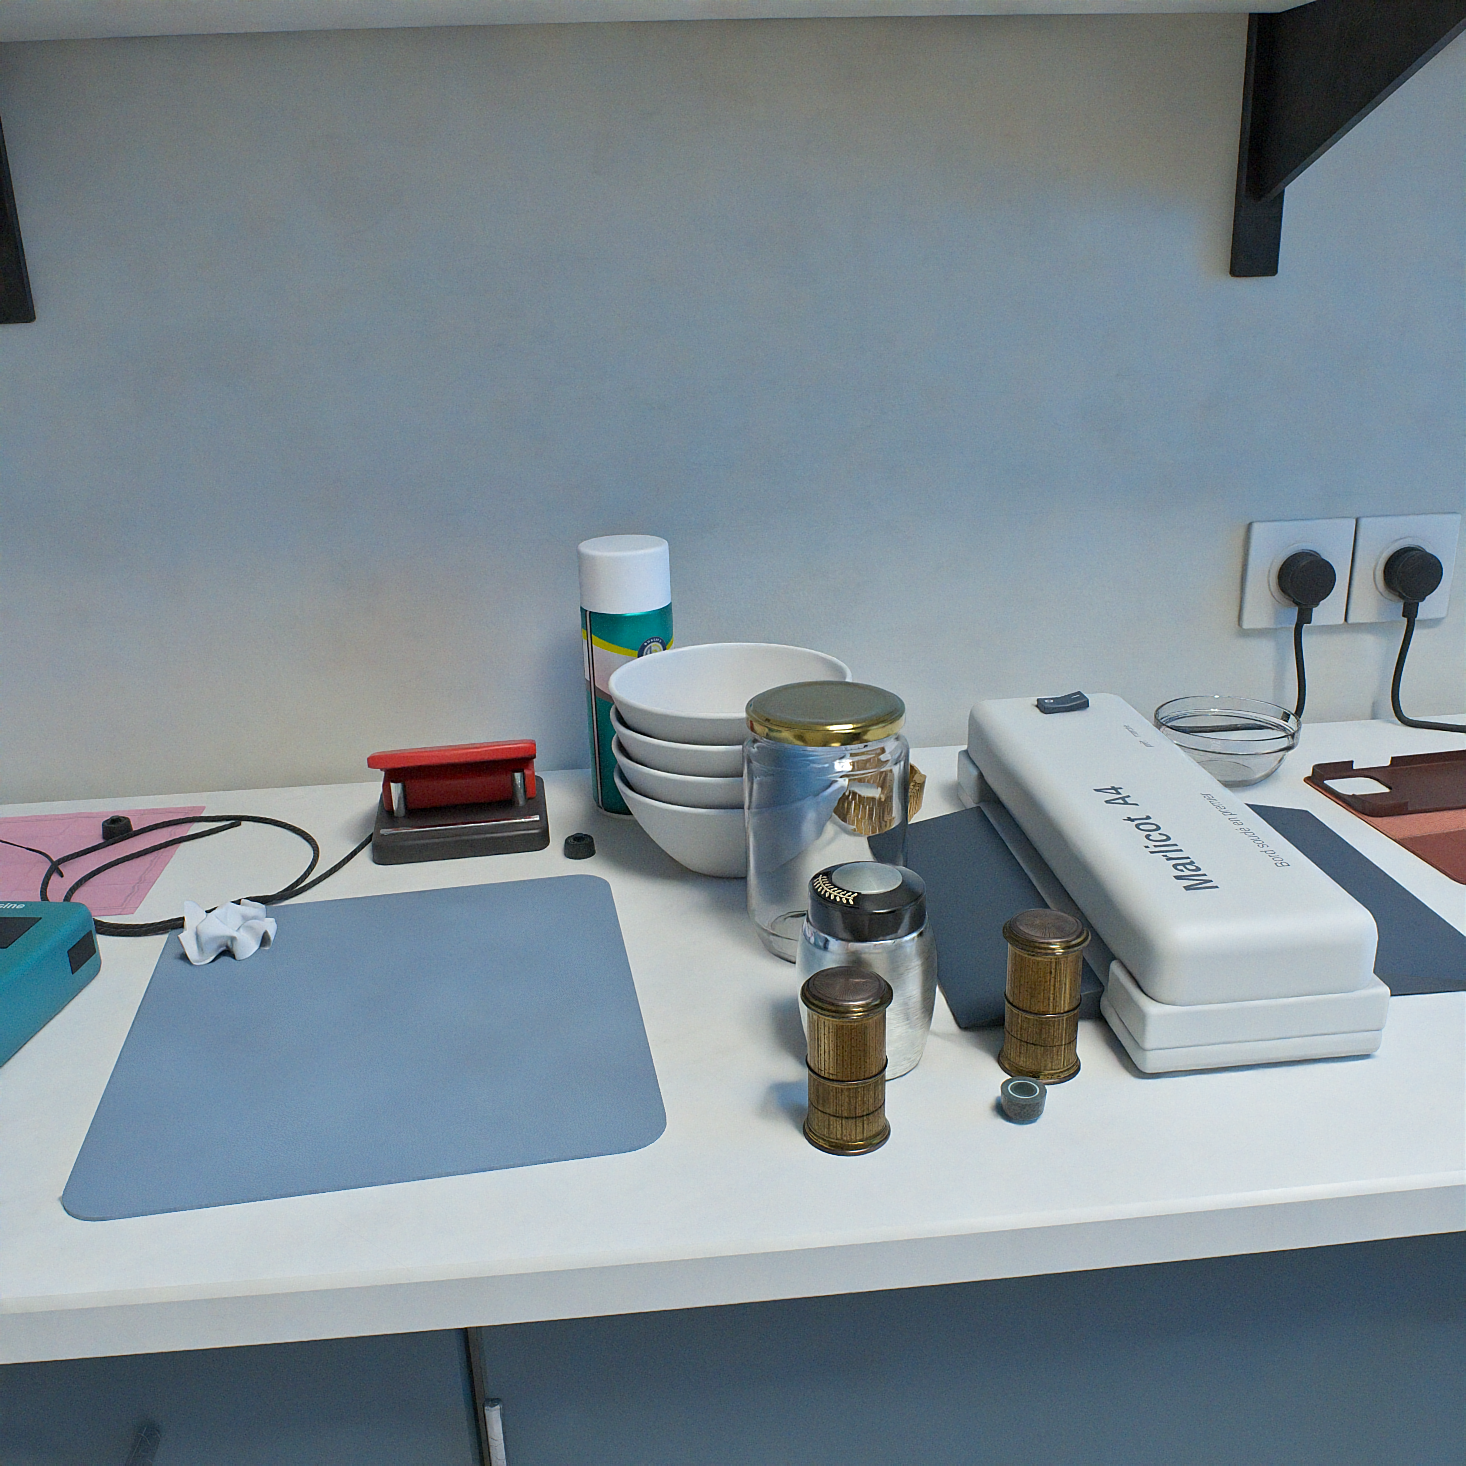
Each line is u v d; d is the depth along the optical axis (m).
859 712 0.724
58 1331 0.534
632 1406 0.621
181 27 0.836
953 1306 0.619
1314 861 0.844
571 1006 0.723
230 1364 0.596
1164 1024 0.635
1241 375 1.018
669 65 0.914
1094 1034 0.686
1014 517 1.039
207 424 0.963
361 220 0.928
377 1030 0.706
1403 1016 0.691
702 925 0.810
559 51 0.905
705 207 0.946
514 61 0.904
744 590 1.038
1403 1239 0.631
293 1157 0.608
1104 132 0.953
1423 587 1.052
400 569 1.009
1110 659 1.084
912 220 0.961
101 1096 0.661
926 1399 0.636
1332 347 1.018
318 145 0.910
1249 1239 0.573
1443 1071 0.645
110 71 0.884
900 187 0.953
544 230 0.941
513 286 0.951
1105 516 1.045
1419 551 1.057
